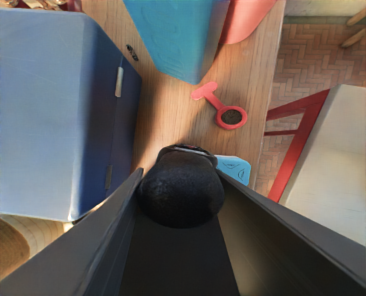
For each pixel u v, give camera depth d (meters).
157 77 0.172
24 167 0.099
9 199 0.104
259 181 1.108
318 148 0.207
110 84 0.111
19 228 0.161
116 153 0.141
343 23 0.932
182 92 0.172
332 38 0.948
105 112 0.112
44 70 0.089
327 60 0.967
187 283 0.092
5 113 0.095
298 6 0.875
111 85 0.113
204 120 0.175
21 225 0.164
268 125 1.049
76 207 0.103
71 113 0.092
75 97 0.090
